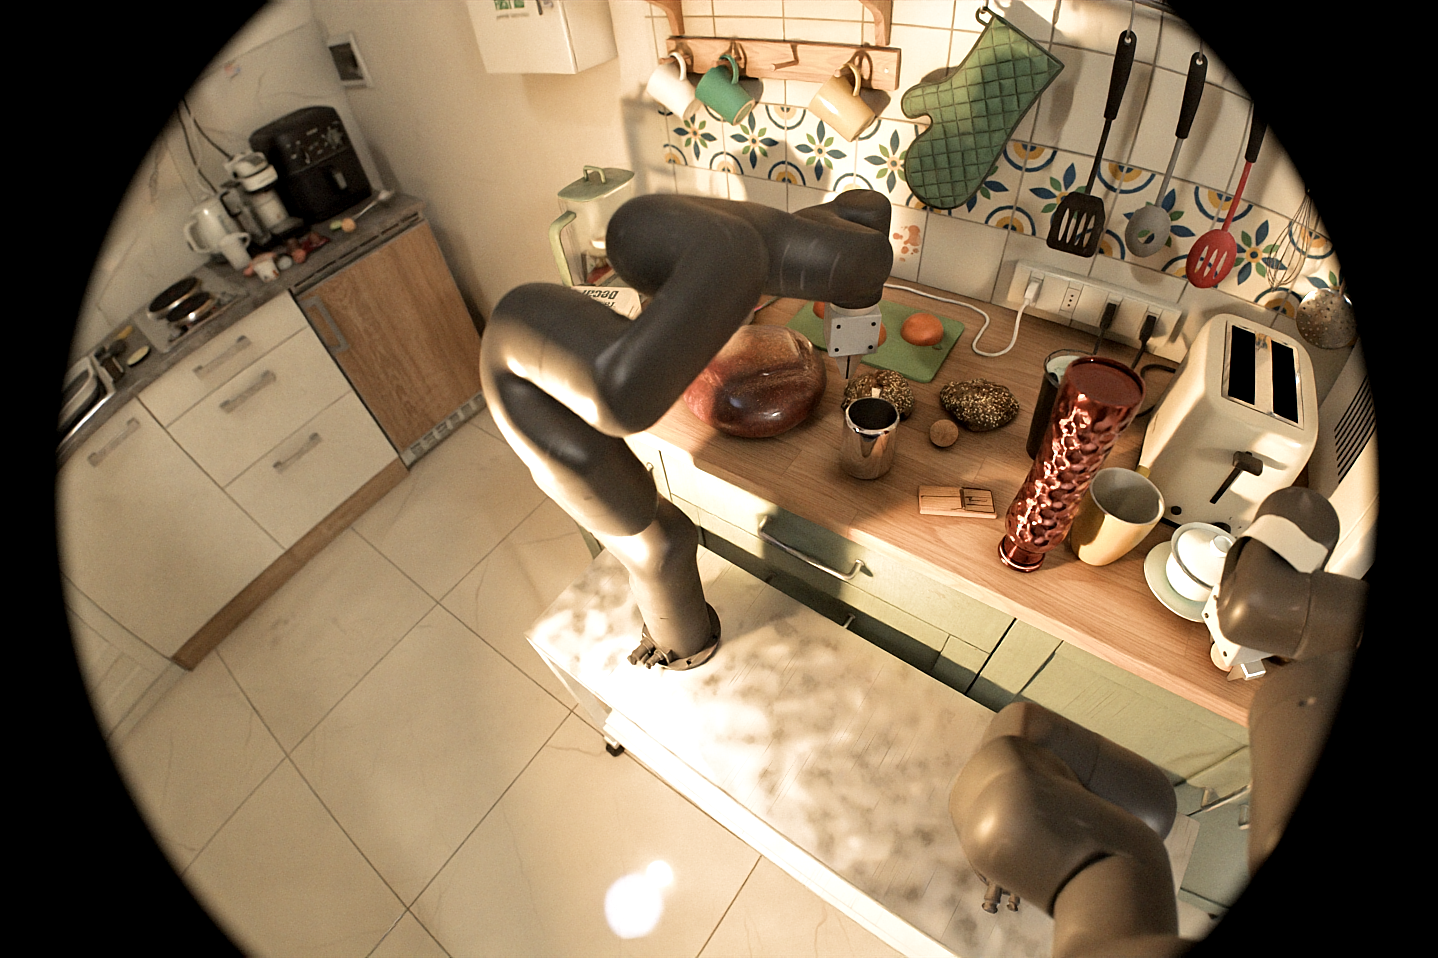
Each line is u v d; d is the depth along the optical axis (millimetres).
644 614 787
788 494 817
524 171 1594
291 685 1613
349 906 1217
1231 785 672
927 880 658
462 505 2015
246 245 1569
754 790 749
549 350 417
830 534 848
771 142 1100
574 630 928
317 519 1869
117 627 1419
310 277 1610
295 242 1582
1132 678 665
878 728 785
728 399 857
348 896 1233
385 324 1814
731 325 443
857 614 976
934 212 1010
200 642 1665
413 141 1798
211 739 1509
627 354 389
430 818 1349
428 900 1226
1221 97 626
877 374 908
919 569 744
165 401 1347
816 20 891
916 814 709
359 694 1581
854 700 813
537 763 1423
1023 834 368
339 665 1646
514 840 1306
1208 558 595
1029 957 587
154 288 1582
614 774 1391
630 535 612
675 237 418
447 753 1455
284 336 1560
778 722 804
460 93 1513
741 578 961
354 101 1830
